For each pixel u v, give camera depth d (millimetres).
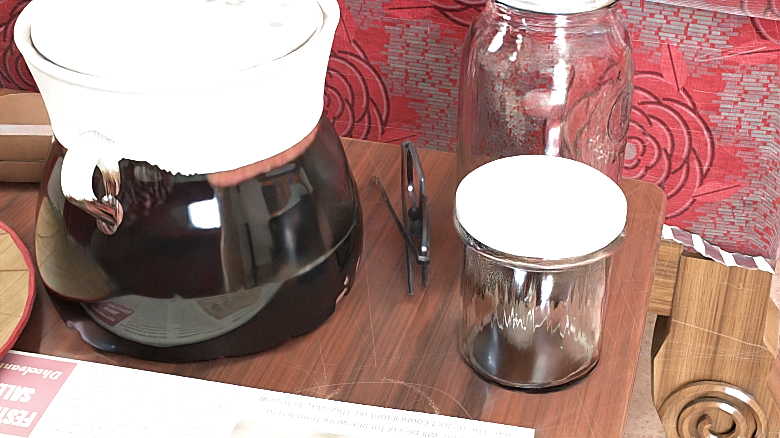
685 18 848
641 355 1270
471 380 615
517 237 552
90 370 611
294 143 607
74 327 649
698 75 862
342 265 646
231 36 581
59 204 612
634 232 733
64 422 579
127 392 597
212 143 573
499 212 571
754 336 961
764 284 933
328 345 640
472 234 568
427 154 816
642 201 763
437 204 761
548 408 597
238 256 597
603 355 632
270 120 583
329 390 609
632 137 901
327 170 633
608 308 667
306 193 616
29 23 609
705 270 942
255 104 568
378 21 915
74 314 627
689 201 917
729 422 1012
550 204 577
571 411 595
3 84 1056
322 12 625
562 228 559
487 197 583
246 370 622
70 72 552
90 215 598
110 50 569
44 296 678
